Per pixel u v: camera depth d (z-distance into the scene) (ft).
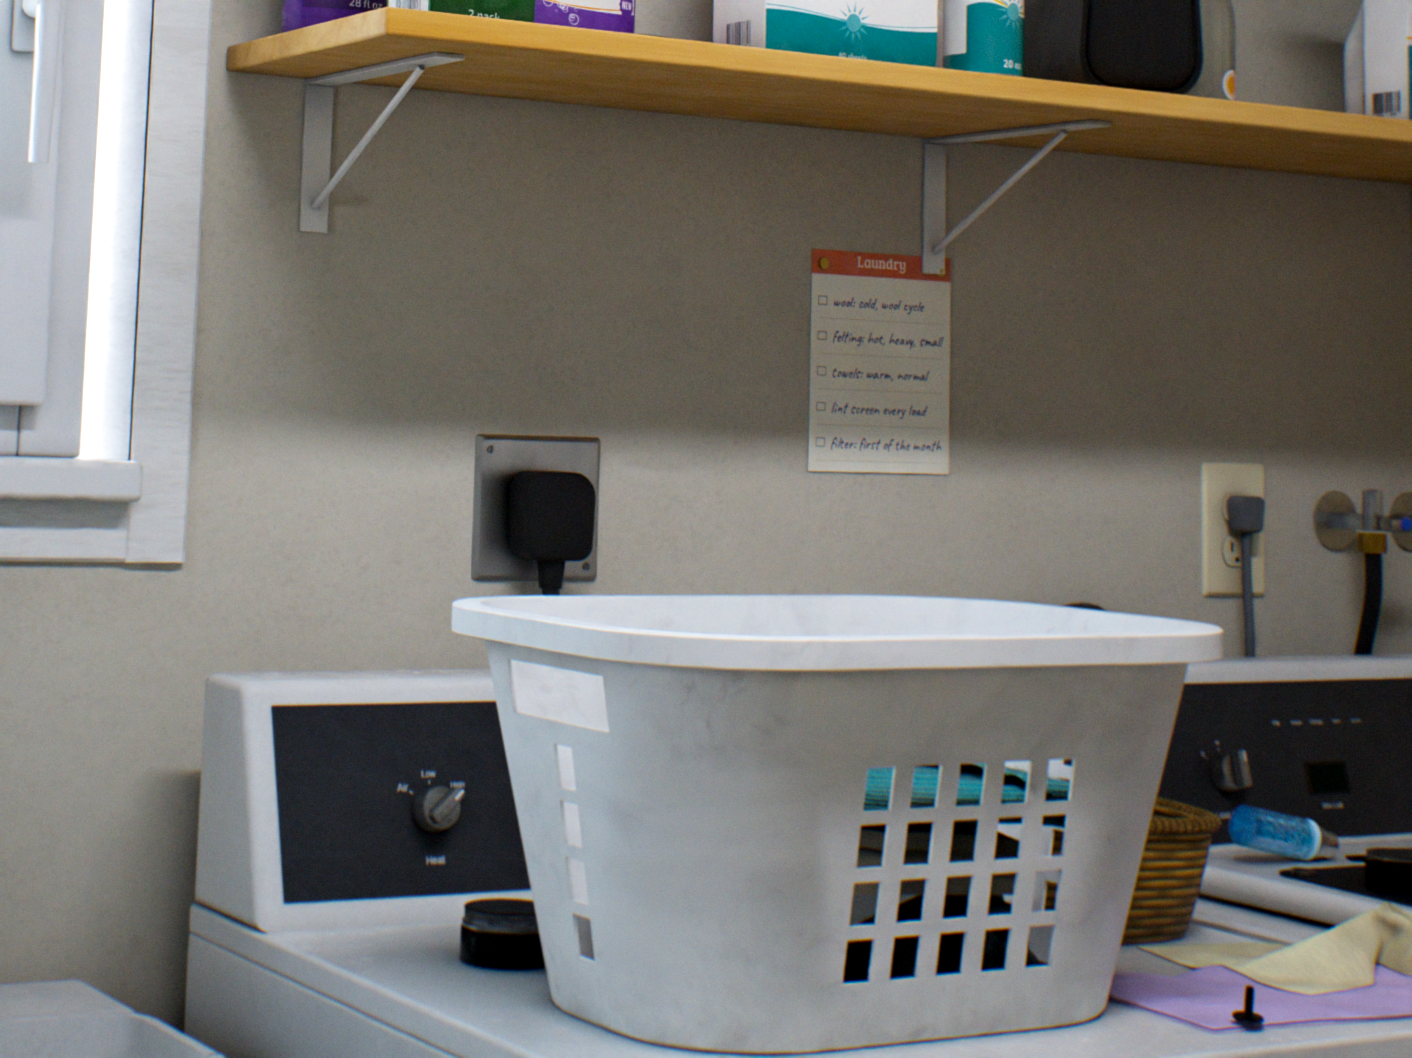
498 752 6.639
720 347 7.656
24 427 6.765
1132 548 8.275
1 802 6.543
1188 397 8.448
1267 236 8.678
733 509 7.616
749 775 5.120
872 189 7.966
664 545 7.497
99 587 6.720
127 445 6.806
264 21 7.105
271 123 7.082
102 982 6.610
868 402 7.868
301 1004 5.970
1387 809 7.968
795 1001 5.167
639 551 7.458
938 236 8.044
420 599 7.129
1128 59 7.481
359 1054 5.711
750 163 7.774
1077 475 8.206
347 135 7.181
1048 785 5.587
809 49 6.896
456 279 7.286
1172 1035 5.451
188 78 6.964
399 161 7.245
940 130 7.840
